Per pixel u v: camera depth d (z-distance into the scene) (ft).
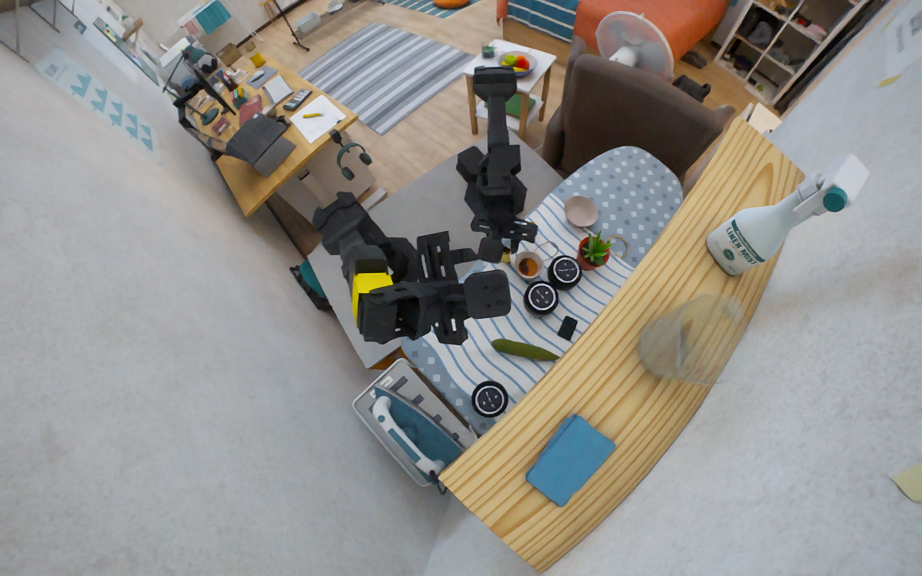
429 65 7.665
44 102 1.076
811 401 0.438
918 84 0.411
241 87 5.121
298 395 2.144
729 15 5.646
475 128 6.455
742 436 0.590
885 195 0.459
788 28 4.503
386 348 2.994
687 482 0.654
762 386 0.644
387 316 1.019
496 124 1.942
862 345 0.372
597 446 0.880
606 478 0.873
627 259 2.517
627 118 2.950
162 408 0.981
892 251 0.381
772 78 5.354
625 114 2.914
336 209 1.800
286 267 4.526
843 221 0.621
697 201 1.098
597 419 0.939
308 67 8.672
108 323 0.961
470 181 3.362
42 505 0.347
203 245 2.452
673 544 0.511
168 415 0.987
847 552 0.186
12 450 0.353
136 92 3.023
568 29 5.844
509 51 4.678
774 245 0.724
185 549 0.617
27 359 0.516
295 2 10.858
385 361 3.352
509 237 2.135
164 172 2.555
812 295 0.635
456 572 1.224
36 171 0.860
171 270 1.729
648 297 1.027
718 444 0.658
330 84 8.088
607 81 2.653
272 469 1.313
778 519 0.328
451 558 1.424
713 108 6.115
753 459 0.499
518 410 0.991
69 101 1.369
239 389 1.589
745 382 0.734
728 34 6.139
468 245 3.178
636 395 0.939
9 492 0.297
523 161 3.384
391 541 1.534
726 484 0.521
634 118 2.876
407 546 1.594
